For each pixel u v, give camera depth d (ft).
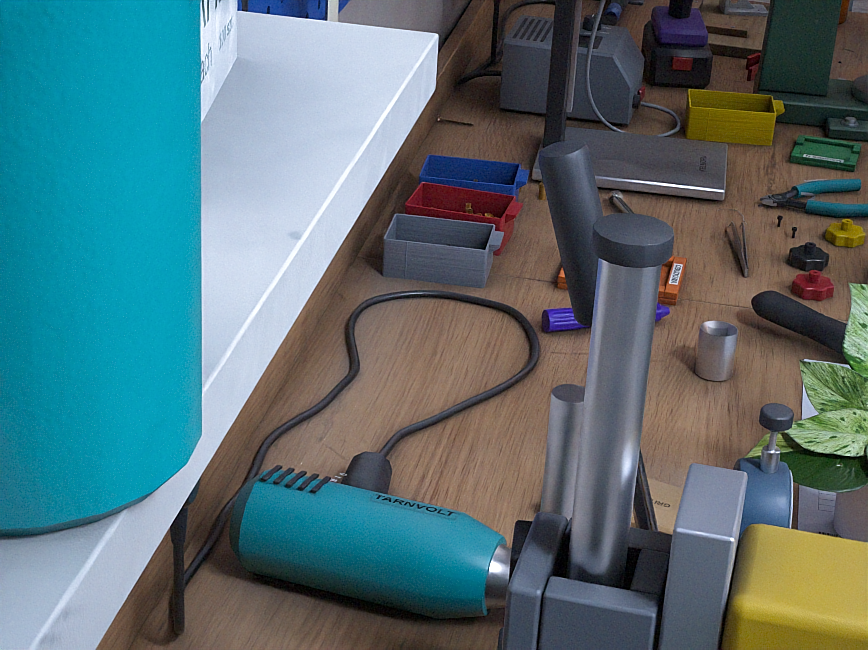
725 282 5.677
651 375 5.102
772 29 6.914
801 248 5.844
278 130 1.526
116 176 0.904
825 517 4.484
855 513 4.337
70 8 0.852
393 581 3.933
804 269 5.778
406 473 4.566
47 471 0.951
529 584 2.527
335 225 1.434
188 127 0.947
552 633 2.534
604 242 2.336
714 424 4.873
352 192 1.481
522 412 4.875
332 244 1.432
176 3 0.904
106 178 0.900
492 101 7.035
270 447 4.643
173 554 3.737
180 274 0.971
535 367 5.107
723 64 7.587
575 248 2.537
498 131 6.749
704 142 6.612
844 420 4.266
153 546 1.062
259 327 1.239
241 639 3.925
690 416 4.905
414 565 3.911
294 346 5.010
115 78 0.882
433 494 4.485
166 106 0.919
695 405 4.961
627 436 2.459
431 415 4.834
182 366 0.997
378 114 1.573
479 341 5.230
